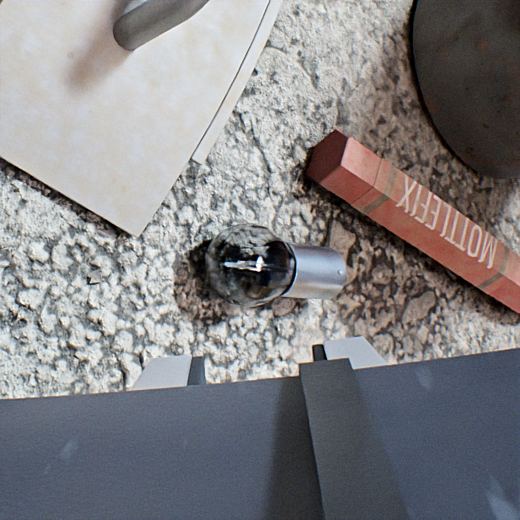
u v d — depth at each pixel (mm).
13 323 210
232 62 226
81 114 214
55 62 210
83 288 220
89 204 219
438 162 287
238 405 60
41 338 213
